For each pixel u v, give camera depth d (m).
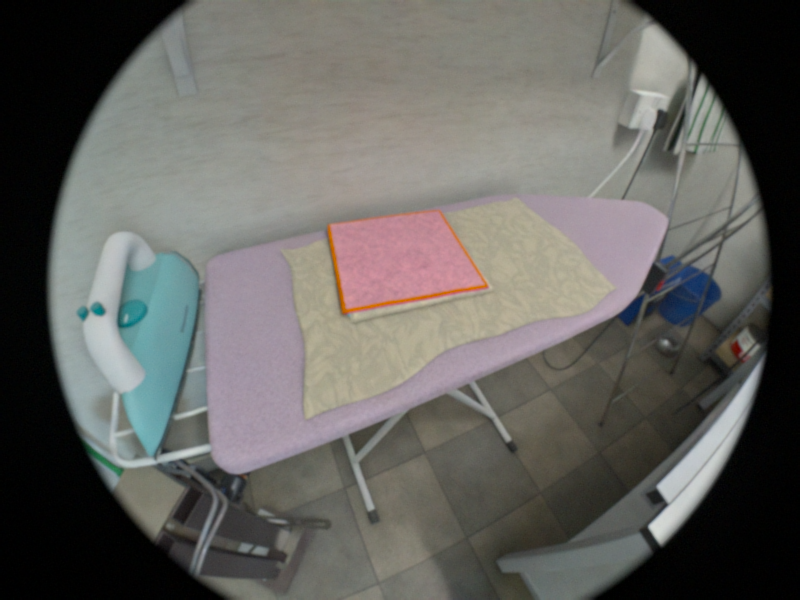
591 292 0.482
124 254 0.327
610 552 0.397
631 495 0.814
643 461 1.094
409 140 0.546
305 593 0.787
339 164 0.522
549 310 0.451
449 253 0.517
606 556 0.406
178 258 0.430
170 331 0.356
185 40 0.317
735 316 1.483
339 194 0.559
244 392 0.341
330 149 0.498
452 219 0.608
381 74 0.451
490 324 0.427
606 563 0.407
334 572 0.838
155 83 0.334
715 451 0.377
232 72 0.369
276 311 0.426
